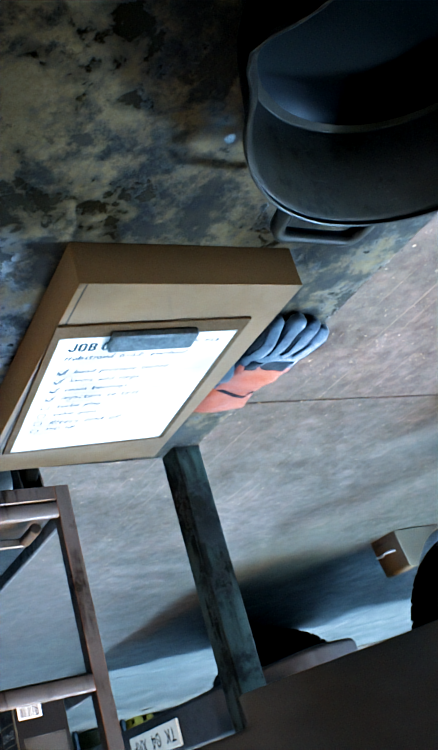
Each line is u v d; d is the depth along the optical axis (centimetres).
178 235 92.1
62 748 165.0
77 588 173.0
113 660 490.9
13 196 79.2
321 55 73.4
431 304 185.3
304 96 77.5
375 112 82.2
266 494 278.7
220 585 138.6
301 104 78.3
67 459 125.2
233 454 235.5
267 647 551.7
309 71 74.8
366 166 83.2
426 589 387.7
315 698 5.6
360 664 5.8
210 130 78.7
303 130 81.3
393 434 259.7
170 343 99.0
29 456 120.3
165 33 67.2
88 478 220.8
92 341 95.7
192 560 142.5
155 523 272.9
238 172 85.4
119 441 123.7
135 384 108.5
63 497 181.0
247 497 275.7
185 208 88.2
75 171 78.6
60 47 65.6
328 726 5.4
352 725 5.3
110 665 504.1
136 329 96.2
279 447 241.0
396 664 5.7
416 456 288.4
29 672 450.0
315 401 217.2
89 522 253.3
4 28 62.6
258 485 267.5
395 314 184.7
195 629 474.1
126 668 532.3
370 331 188.9
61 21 63.5
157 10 65.0
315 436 241.2
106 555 290.2
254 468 251.4
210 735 362.2
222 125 78.6
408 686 5.5
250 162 68.5
